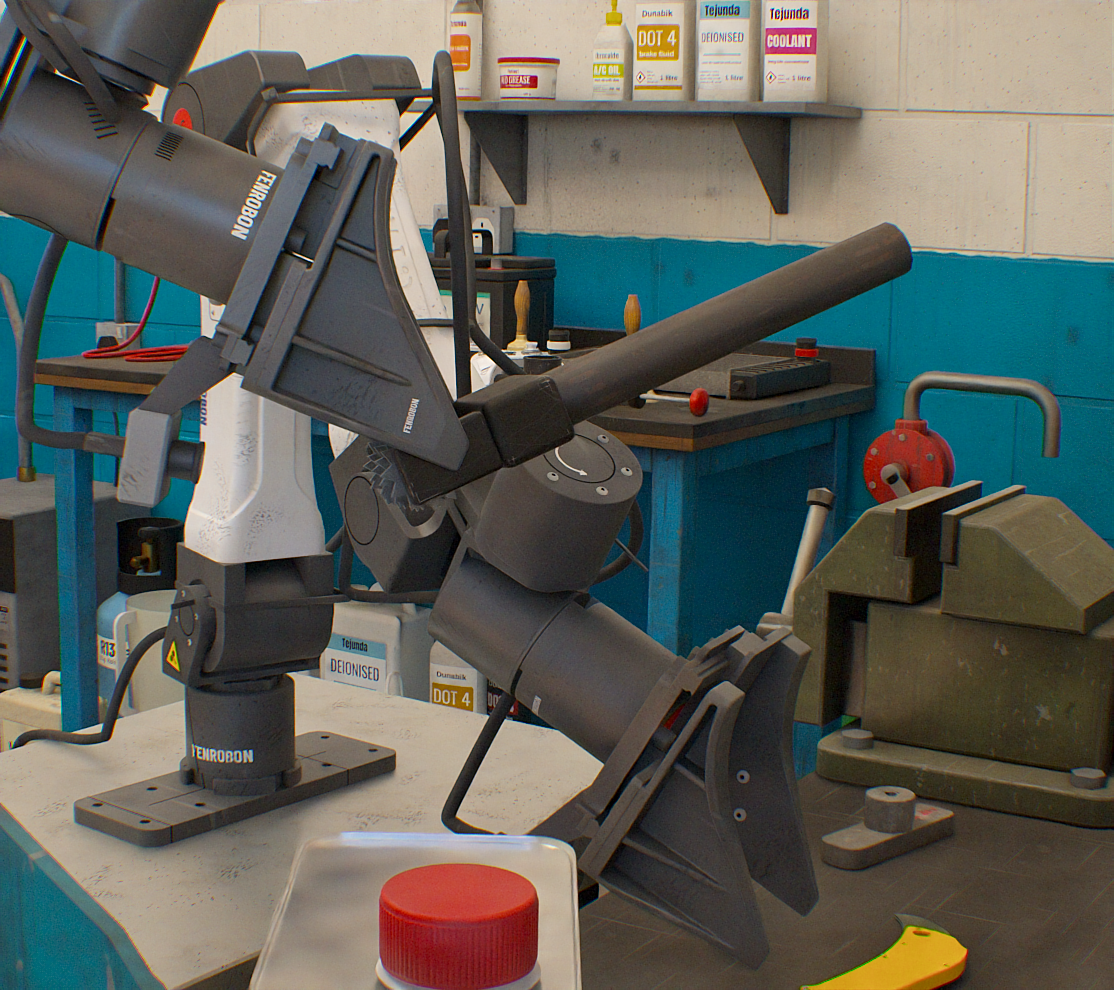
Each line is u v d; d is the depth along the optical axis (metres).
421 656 3.580
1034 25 3.008
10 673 3.829
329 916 0.424
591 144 3.470
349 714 1.287
